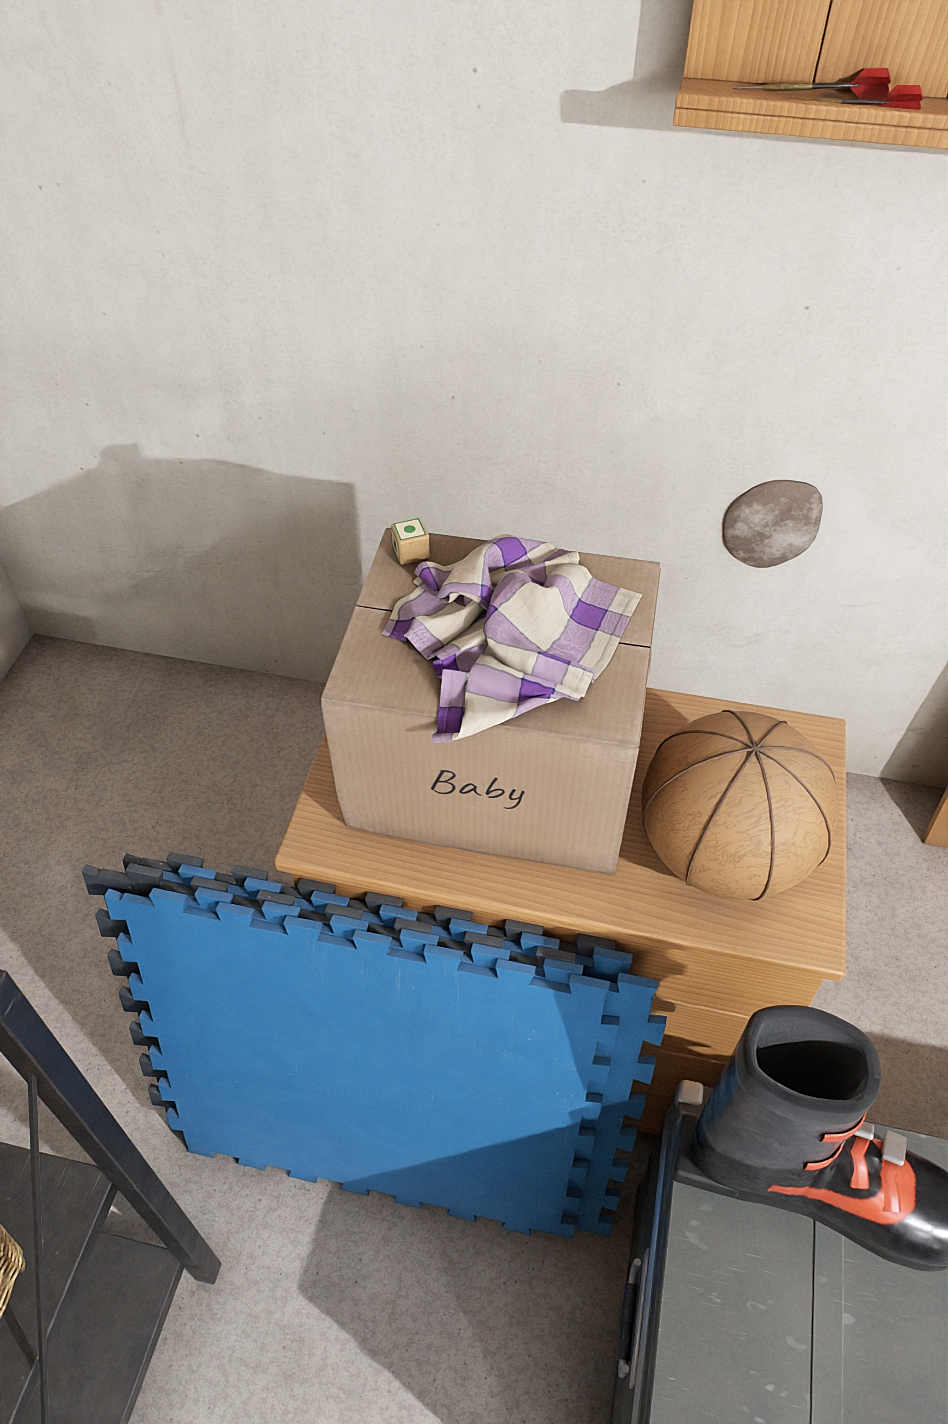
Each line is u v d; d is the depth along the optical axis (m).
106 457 1.863
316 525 1.873
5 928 1.842
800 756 1.048
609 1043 1.186
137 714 2.151
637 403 1.547
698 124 1.112
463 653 1.061
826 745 1.281
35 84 1.392
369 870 1.174
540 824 1.119
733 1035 1.274
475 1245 1.512
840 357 1.425
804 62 1.121
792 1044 0.991
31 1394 1.043
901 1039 1.702
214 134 1.388
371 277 1.492
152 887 1.235
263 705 2.164
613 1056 1.221
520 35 1.221
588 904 1.144
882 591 1.702
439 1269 1.493
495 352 1.536
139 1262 1.419
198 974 1.285
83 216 1.521
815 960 1.100
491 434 1.645
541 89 1.259
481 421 1.631
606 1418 1.378
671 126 1.258
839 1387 1.031
